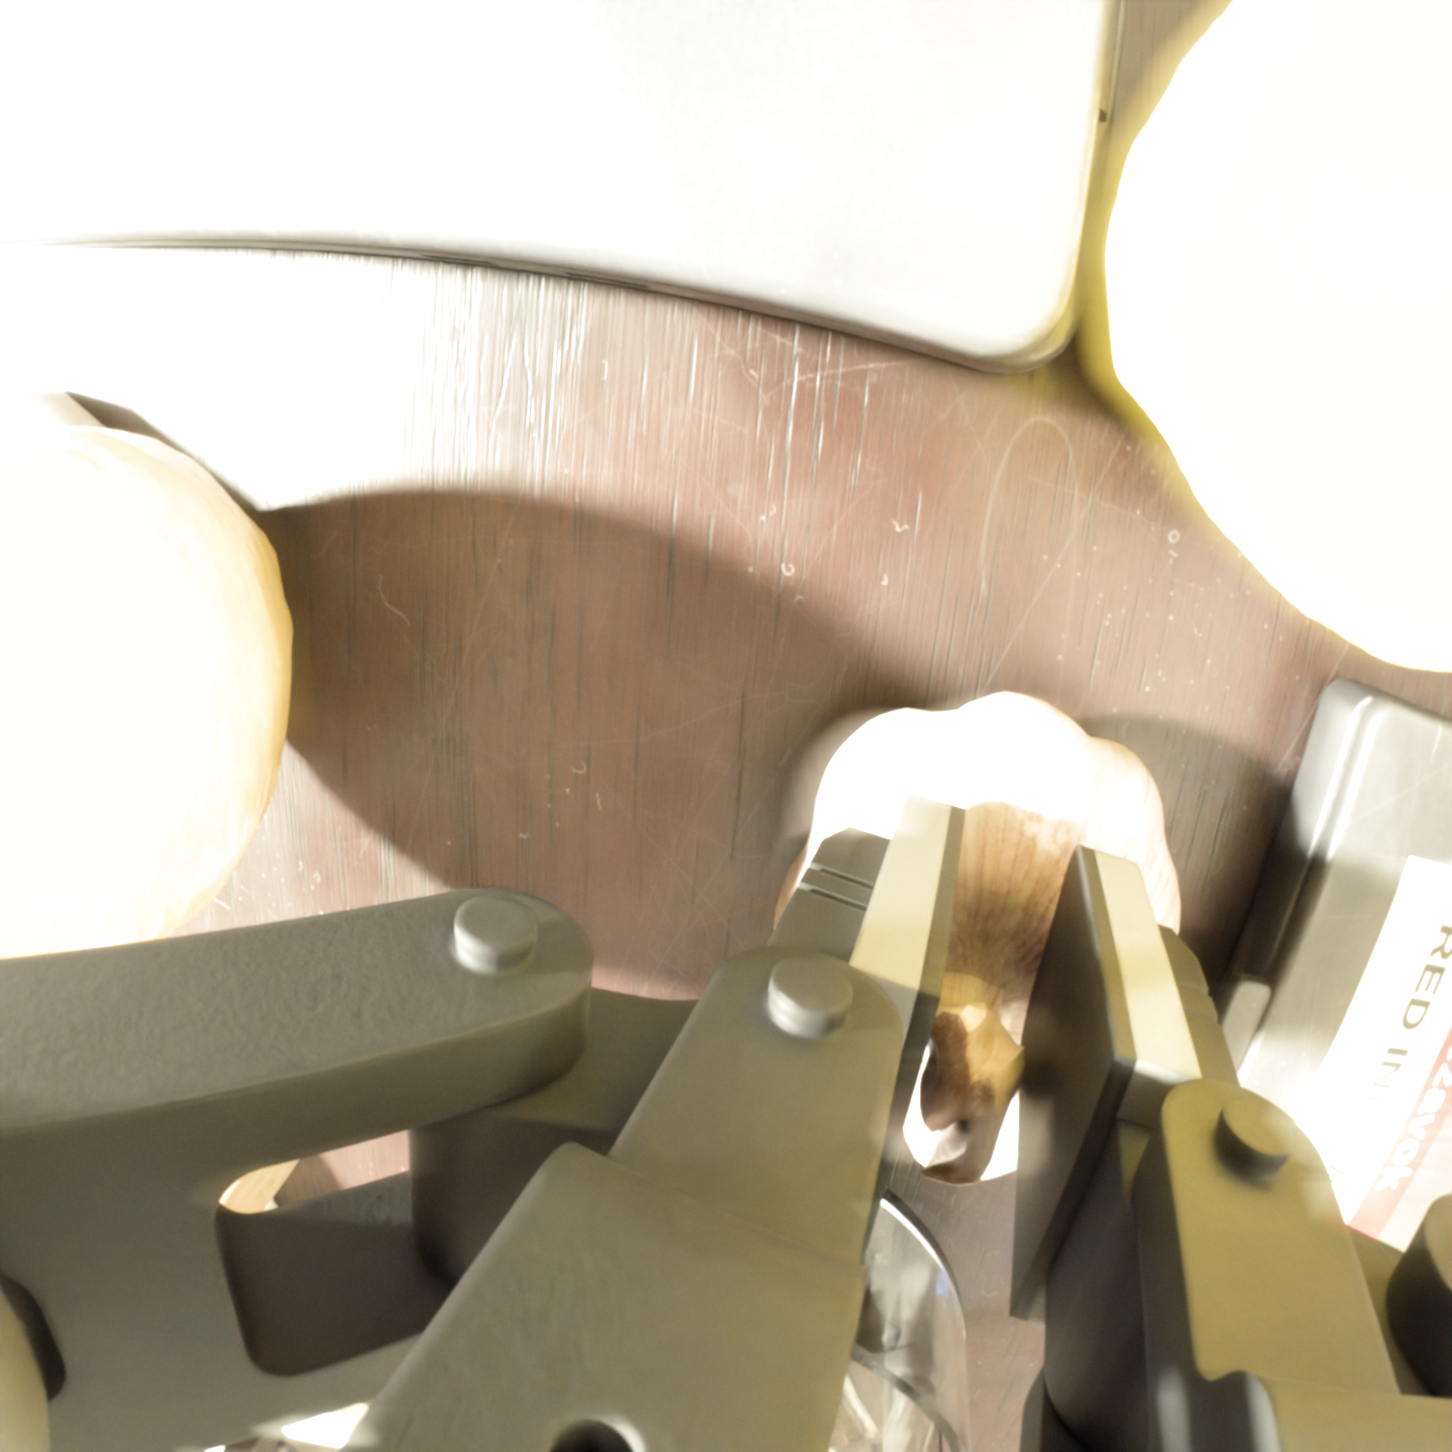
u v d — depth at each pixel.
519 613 0.127
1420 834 0.094
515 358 0.117
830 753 0.125
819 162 0.083
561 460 0.120
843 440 0.113
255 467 0.129
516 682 0.130
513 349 0.117
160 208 0.095
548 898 0.140
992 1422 0.162
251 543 0.104
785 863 0.131
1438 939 0.097
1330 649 0.107
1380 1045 0.103
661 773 0.130
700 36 0.081
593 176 0.087
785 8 0.079
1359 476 0.050
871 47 0.078
